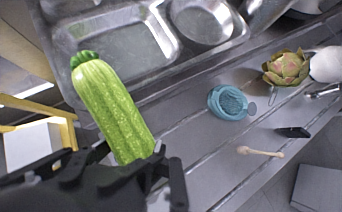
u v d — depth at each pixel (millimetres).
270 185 1198
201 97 330
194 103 322
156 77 217
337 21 545
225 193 287
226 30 291
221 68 364
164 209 75
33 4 209
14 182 81
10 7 376
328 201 956
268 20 274
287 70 297
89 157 119
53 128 745
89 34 241
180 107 313
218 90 327
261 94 367
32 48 524
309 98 386
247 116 342
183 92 324
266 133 341
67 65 201
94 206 68
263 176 313
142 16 265
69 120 831
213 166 296
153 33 269
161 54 264
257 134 336
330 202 943
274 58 336
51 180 84
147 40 265
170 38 243
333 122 1533
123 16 250
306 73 294
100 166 104
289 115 369
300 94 396
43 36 200
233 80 360
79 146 987
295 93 389
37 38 504
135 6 249
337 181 972
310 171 1174
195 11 306
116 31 258
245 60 387
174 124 299
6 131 706
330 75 368
